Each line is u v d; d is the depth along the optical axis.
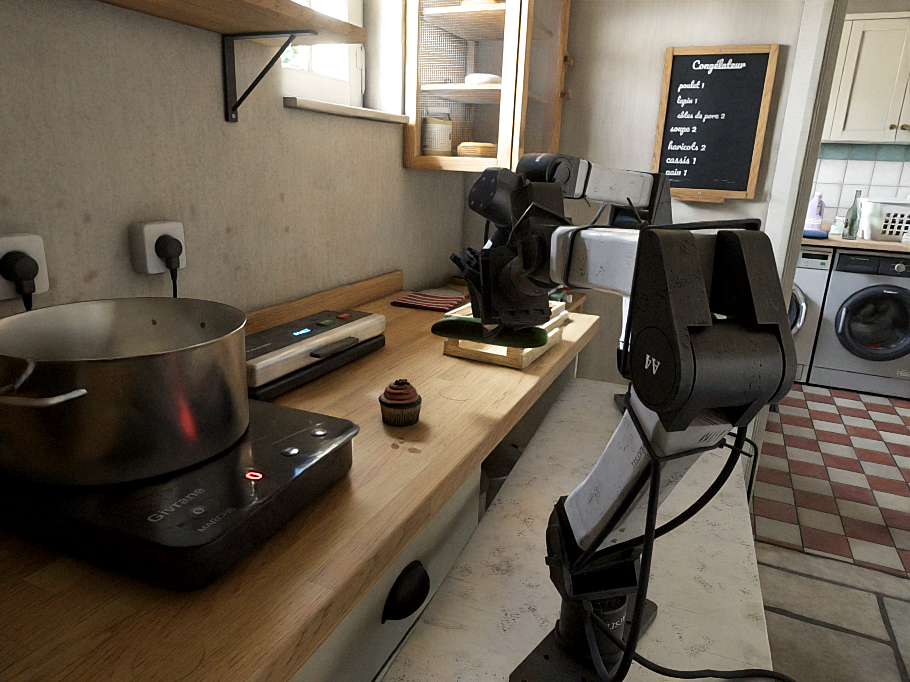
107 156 0.938
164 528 0.532
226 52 1.108
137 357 0.569
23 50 0.809
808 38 1.673
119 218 0.972
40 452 0.578
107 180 0.944
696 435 0.447
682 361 0.392
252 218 1.243
